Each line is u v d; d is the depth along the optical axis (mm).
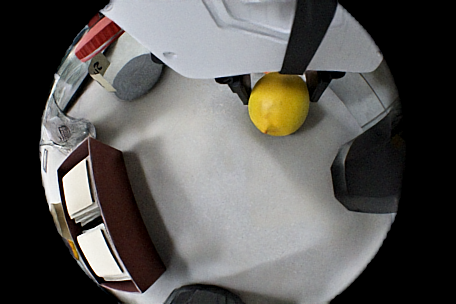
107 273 66
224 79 95
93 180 84
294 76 98
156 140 143
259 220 119
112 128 151
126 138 146
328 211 116
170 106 153
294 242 111
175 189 130
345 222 110
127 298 91
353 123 138
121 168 128
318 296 85
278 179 127
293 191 124
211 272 108
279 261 107
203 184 130
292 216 118
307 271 101
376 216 105
